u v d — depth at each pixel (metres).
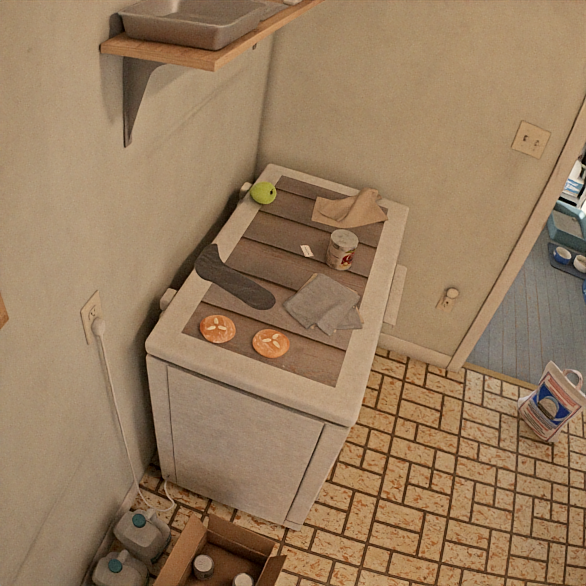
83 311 1.006
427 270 2.083
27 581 0.994
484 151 1.667
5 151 0.616
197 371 1.213
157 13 0.823
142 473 1.787
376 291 1.459
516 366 2.497
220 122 1.444
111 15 0.724
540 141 1.561
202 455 1.519
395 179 1.856
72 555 1.271
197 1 0.855
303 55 1.638
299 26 1.569
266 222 1.601
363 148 1.813
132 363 1.388
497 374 2.435
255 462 1.439
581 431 2.249
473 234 1.901
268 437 1.318
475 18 1.368
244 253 1.483
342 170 1.900
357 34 1.532
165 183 1.222
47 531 1.077
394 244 1.629
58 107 0.701
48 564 1.110
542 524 1.870
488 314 2.116
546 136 1.541
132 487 1.684
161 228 1.295
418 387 2.313
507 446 2.142
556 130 1.518
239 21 0.727
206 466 1.566
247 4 0.839
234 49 0.757
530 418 2.199
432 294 2.157
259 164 1.992
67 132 0.752
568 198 3.751
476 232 1.891
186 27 0.708
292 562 1.667
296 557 1.683
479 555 1.756
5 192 0.650
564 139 1.527
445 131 1.668
